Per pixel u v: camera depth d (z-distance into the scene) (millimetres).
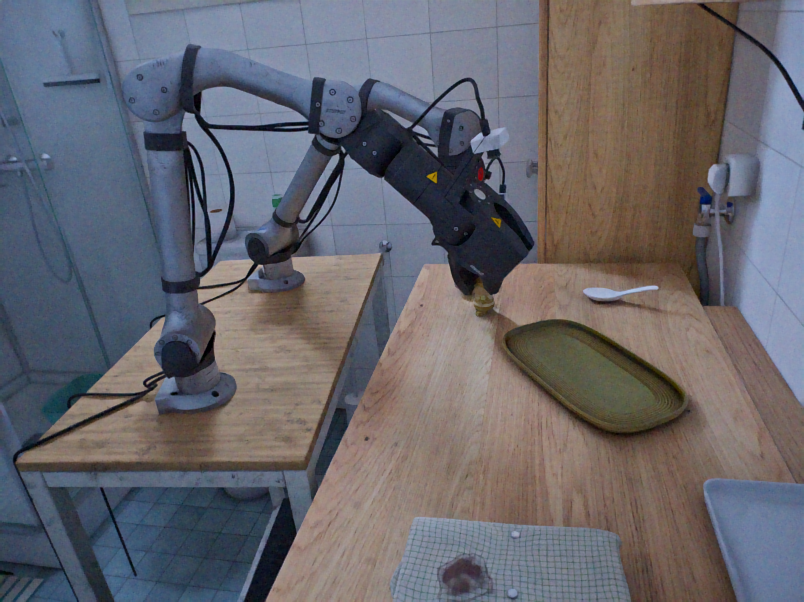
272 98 756
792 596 575
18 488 1745
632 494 718
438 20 1783
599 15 1185
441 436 849
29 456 836
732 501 689
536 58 1774
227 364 1024
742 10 1116
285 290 1293
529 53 1772
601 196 1336
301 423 851
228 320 1184
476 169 990
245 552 1846
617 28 1189
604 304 1177
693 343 1016
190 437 844
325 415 887
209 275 1420
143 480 820
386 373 1015
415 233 2093
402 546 677
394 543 682
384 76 1885
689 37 1170
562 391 904
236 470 798
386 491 759
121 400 949
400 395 951
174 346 841
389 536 692
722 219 1227
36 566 1869
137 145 2165
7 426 1673
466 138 957
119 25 1987
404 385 977
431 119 978
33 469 829
